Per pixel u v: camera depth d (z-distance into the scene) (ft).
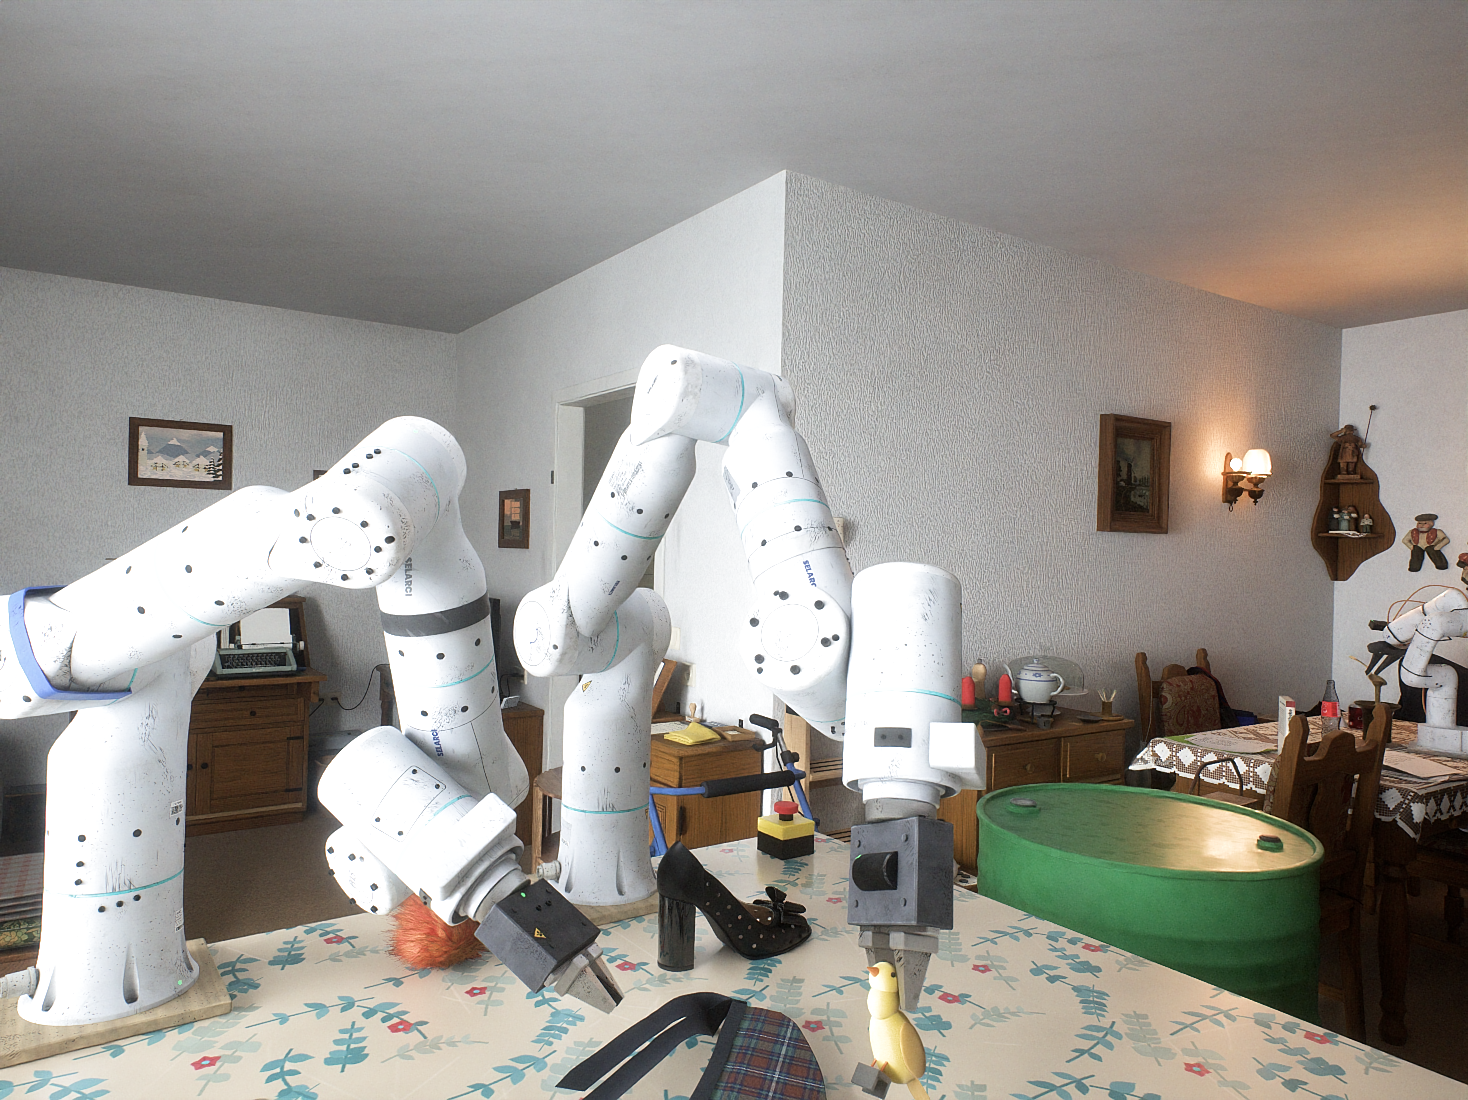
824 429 10.536
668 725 10.862
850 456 10.747
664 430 3.739
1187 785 11.122
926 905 2.450
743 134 9.360
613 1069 3.104
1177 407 14.154
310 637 17.317
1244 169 9.988
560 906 3.143
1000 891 5.891
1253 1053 3.325
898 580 2.789
